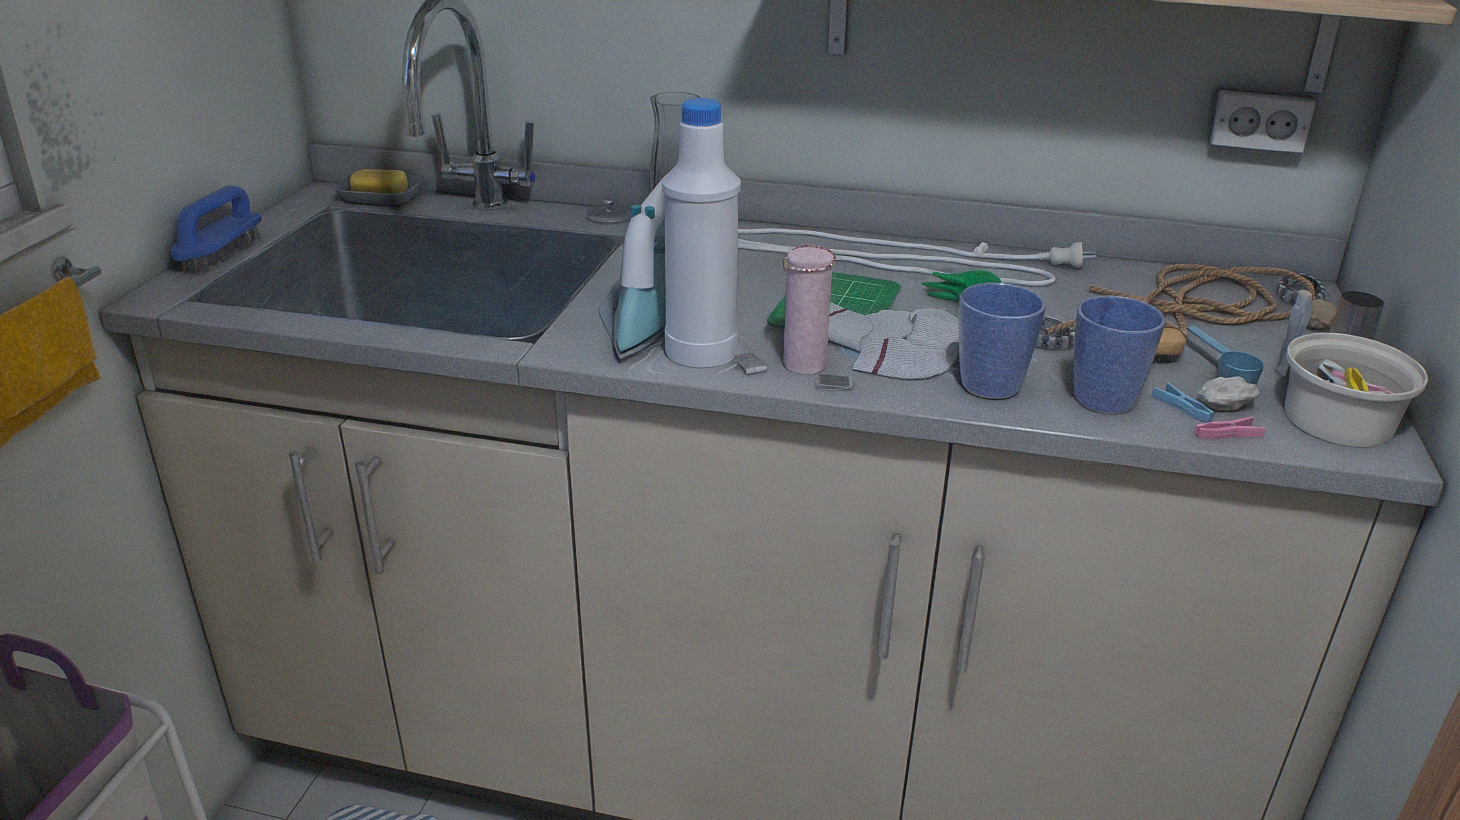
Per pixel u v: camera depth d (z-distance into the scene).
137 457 1.504
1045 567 1.276
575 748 1.613
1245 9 1.394
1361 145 1.438
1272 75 1.423
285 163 1.745
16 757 1.269
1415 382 1.144
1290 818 1.372
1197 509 1.195
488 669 1.574
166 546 1.585
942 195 1.605
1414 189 1.277
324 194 1.764
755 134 1.626
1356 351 1.212
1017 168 1.561
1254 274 1.535
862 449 1.256
